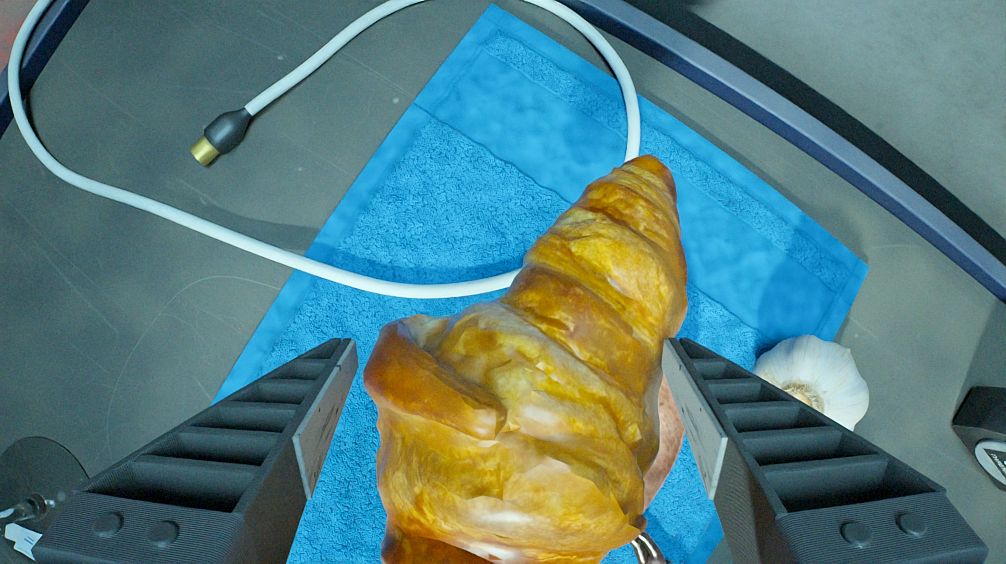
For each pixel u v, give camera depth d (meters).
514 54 0.291
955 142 0.275
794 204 0.300
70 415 0.255
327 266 0.266
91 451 0.254
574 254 0.140
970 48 0.216
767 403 0.103
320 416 0.106
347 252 0.273
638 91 0.300
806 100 0.326
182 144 0.276
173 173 0.274
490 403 0.108
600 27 0.302
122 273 0.266
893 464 0.081
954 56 0.226
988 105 0.237
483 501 0.112
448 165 0.282
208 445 0.093
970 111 0.249
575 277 0.136
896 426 0.292
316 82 0.285
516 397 0.115
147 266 0.268
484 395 0.110
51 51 0.273
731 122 0.302
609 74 0.299
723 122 0.302
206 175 0.275
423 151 0.282
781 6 0.269
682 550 0.270
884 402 0.293
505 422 0.109
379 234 0.275
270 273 0.273
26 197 0.265
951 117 0.261
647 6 0.327
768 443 0.092
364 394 0.266
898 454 0.290
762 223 0.293
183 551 0.066
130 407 0.259
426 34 0.293
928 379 0.297
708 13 0.305
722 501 0.094
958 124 0.262
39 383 0.255
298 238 0.276
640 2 0.327
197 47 0.282
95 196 0.269
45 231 0.264
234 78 0.282
